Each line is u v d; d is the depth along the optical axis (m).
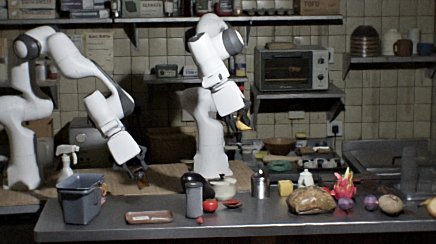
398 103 4.910
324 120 4.902
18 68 3.426
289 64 4.499
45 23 4.450
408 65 4.872
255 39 4.792
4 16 4.525
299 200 3.111
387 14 4.810
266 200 3.314
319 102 4.881
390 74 4.875
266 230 3.019
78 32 4.726
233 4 4.539
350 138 4.930
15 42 3.309
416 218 3.071
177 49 4.777
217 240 3.155
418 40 4.768
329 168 4.374
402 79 4.885
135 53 4.766
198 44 2.973
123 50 4.760
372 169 4.486
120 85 4.794
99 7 4.622
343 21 4.803
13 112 3.500
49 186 3.613
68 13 4.615
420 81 4.893
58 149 3.288
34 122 4.758
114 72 4.779
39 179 3.605
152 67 4.787
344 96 4.514
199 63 2.991
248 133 4.890
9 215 4.563
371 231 3.043
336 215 3.116
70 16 4.449
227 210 3.191
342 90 4.876
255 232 3.018
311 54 4.488
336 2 4.565
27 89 3.477
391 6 4.803
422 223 3.049
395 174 4.411
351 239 3.187
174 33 4.759
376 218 3.076
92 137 4.474
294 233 3.028
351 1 4.785
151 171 3.845
